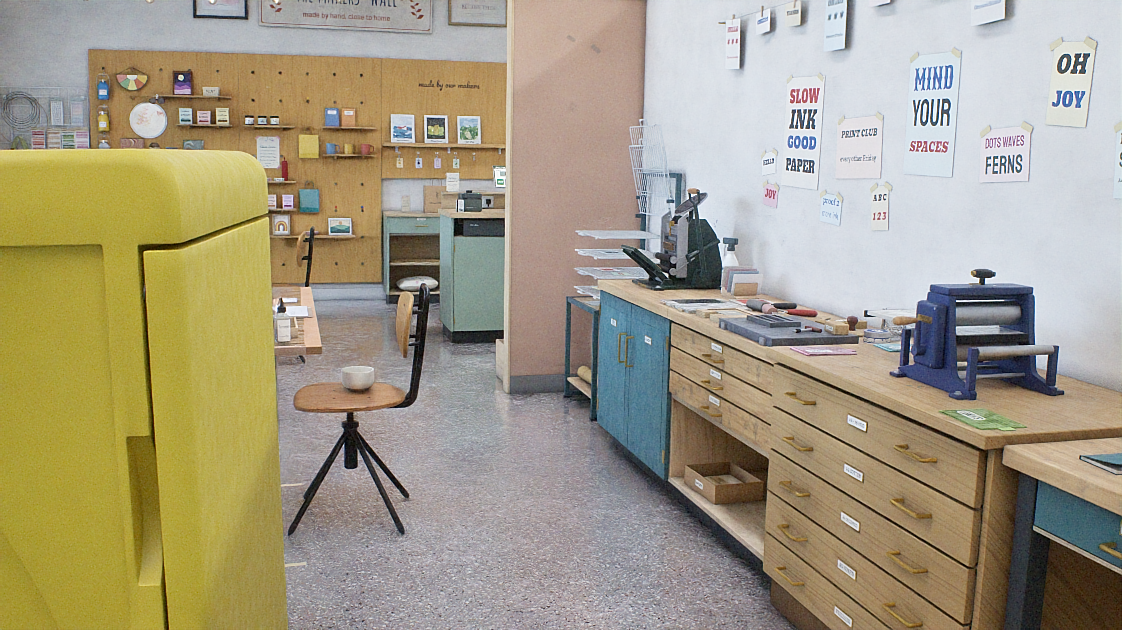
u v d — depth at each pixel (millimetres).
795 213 4068
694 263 4446
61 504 1500
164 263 1451
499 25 9426
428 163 9423
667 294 4270
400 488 3953
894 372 2601
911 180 3300
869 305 3560
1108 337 2501
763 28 4229
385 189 9418
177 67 8768
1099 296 2527
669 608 3062
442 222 7578
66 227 1427
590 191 5763
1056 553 2142
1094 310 2545
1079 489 1846
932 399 2352
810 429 2768
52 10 8505
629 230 5854
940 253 3160
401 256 9535
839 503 2626
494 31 9445
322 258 9317
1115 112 2460
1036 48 2721
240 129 8974
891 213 3415
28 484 1490
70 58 8597
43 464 1489
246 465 1914
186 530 1514
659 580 3267
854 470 2549
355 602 3061
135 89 8682
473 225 7227
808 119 3941
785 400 2906
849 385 2545
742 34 4498
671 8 5316
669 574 3316
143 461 1528
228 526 1736
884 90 3436
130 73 8682
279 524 2292
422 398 5667
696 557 3462
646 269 4576
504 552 3478
